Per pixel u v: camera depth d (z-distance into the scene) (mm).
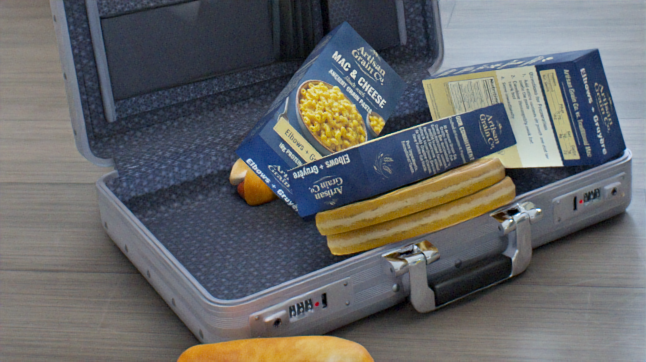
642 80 1379
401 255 872
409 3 1284
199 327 839
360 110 1114
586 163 1005
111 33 1085
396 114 1238
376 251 867
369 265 862
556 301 886
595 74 1005
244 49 1164
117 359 852
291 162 1021
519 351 821
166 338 876
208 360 758
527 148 1053
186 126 1145
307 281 832
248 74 1173
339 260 972
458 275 889
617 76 1400
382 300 876
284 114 1045
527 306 882
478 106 1088
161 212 1094
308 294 832
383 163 914
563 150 1021
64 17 1038
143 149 1089
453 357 820
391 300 882
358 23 1218
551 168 1123
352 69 1137
